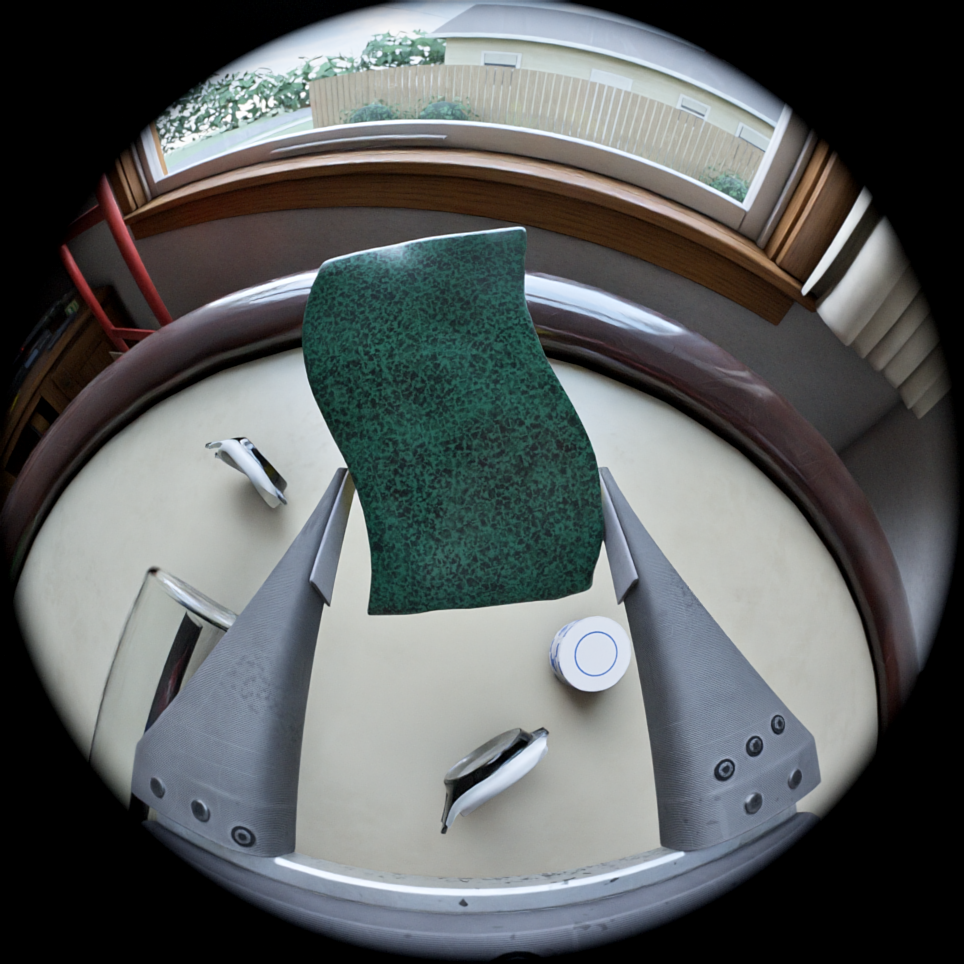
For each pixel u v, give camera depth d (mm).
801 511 228
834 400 431
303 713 60
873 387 354
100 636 139
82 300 582
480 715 159
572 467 93
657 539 209
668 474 231
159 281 618
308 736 144
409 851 116
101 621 144
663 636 65
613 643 161
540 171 319
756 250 314
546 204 368
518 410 91
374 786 135
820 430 503
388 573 94
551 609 187
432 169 330
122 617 150
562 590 95
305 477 211
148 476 199
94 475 193
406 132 340
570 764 147
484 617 183
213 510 195
